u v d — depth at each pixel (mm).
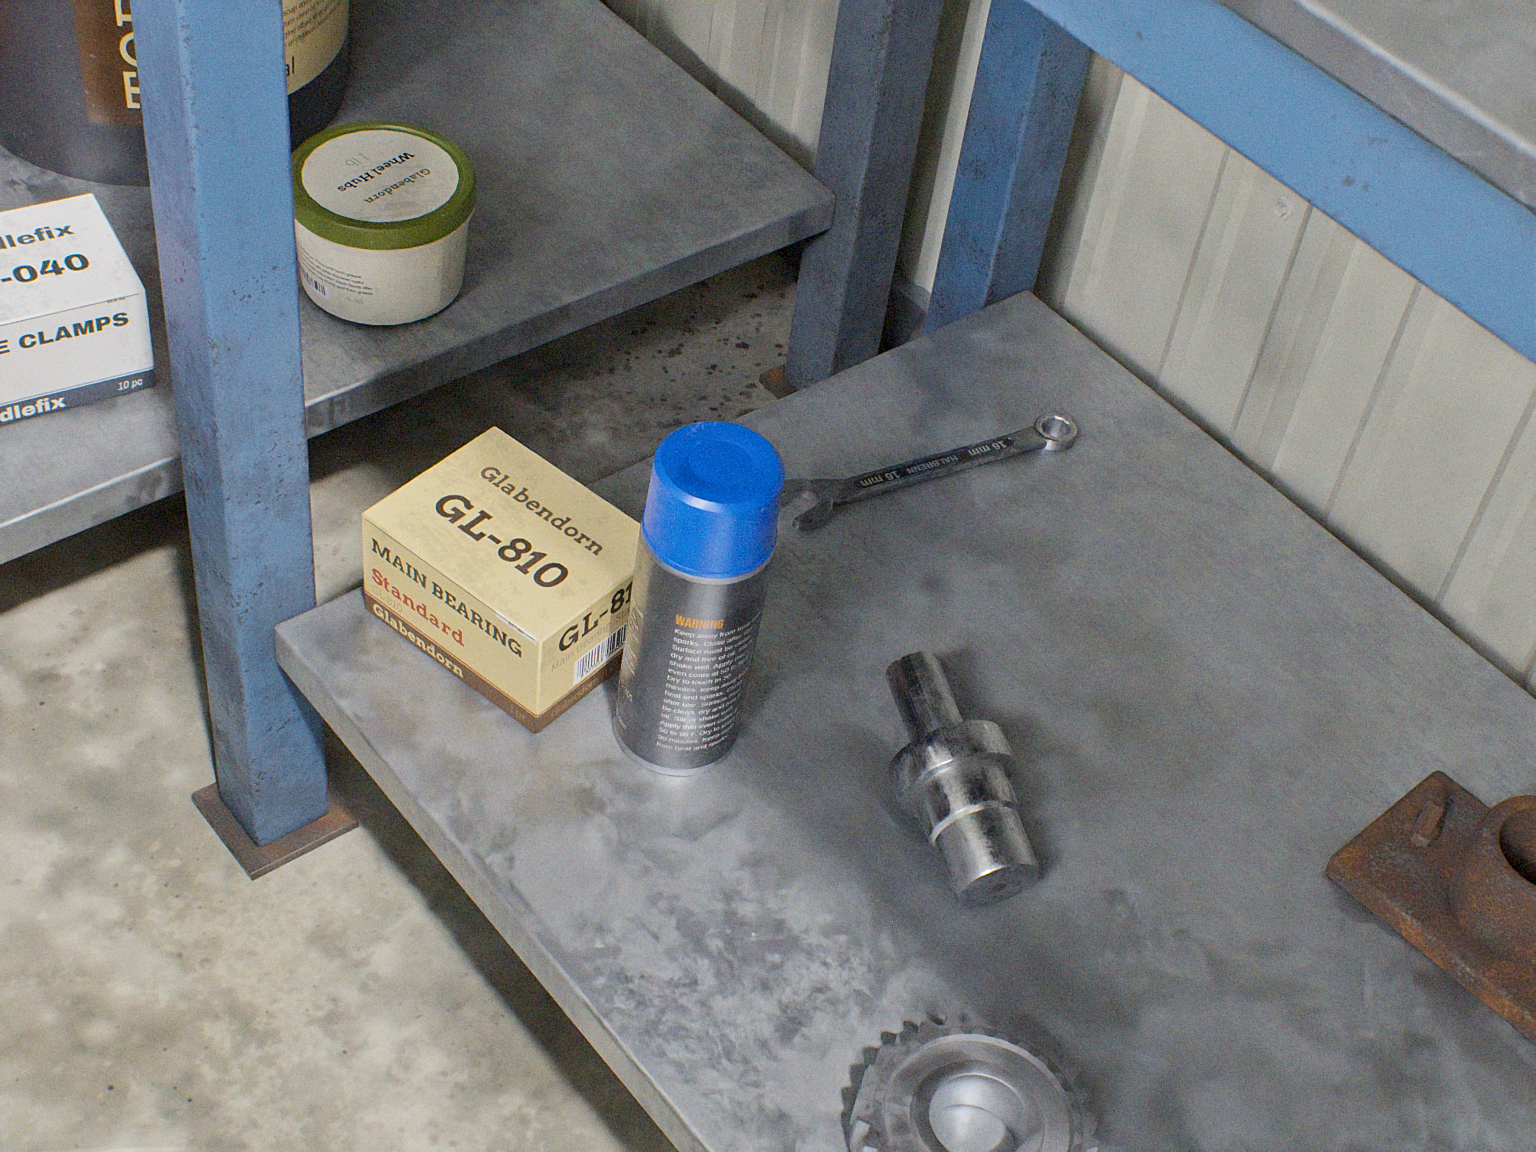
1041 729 1211
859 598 1264
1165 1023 1087
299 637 1196
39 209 1304
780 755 1177
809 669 1222
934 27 1447
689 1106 1025
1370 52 403
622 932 1088
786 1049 1052
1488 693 1269
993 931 1114
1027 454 1366
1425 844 1159
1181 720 1227
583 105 1570
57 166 1445
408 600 1178
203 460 1115
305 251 1356
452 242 1358
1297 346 1393
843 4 1442
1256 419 1441
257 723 1248
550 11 1650
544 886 1102
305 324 1373
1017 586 1285
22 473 1257
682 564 1046
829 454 1345
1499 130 388
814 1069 1047
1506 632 1369
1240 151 480
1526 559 1333
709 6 1768
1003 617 1267
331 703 1173
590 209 1487
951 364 1418
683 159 1539
